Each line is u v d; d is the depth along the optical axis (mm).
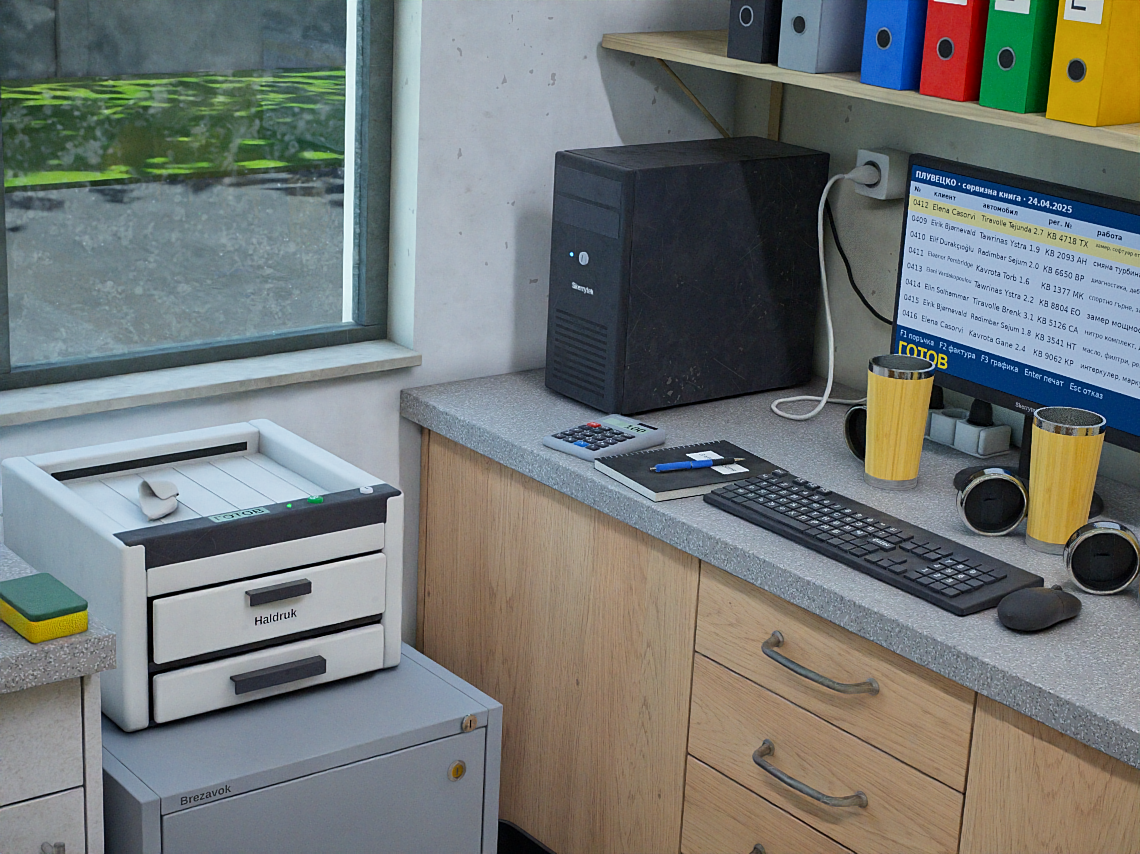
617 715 2727
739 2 2759
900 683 2284
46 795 2132
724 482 2601
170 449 2581
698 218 2866
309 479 2564
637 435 2758
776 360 3036
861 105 3011
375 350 2959
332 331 2969
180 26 12558
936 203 2674
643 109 3121
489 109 2947
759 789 2510
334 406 2921
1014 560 2411
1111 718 1998
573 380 2933
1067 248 2511
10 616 2069
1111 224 2452
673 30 3116
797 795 2454
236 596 2317
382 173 2948
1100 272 2475
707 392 2967
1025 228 2559
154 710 2300
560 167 2884
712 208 2877
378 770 2338
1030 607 2183
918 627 2197
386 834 2371
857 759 2359
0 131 2584
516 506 2850
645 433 2766
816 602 2317
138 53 12437
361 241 2974
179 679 2300
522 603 2873
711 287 2916
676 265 2864
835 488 2637
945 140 2888
